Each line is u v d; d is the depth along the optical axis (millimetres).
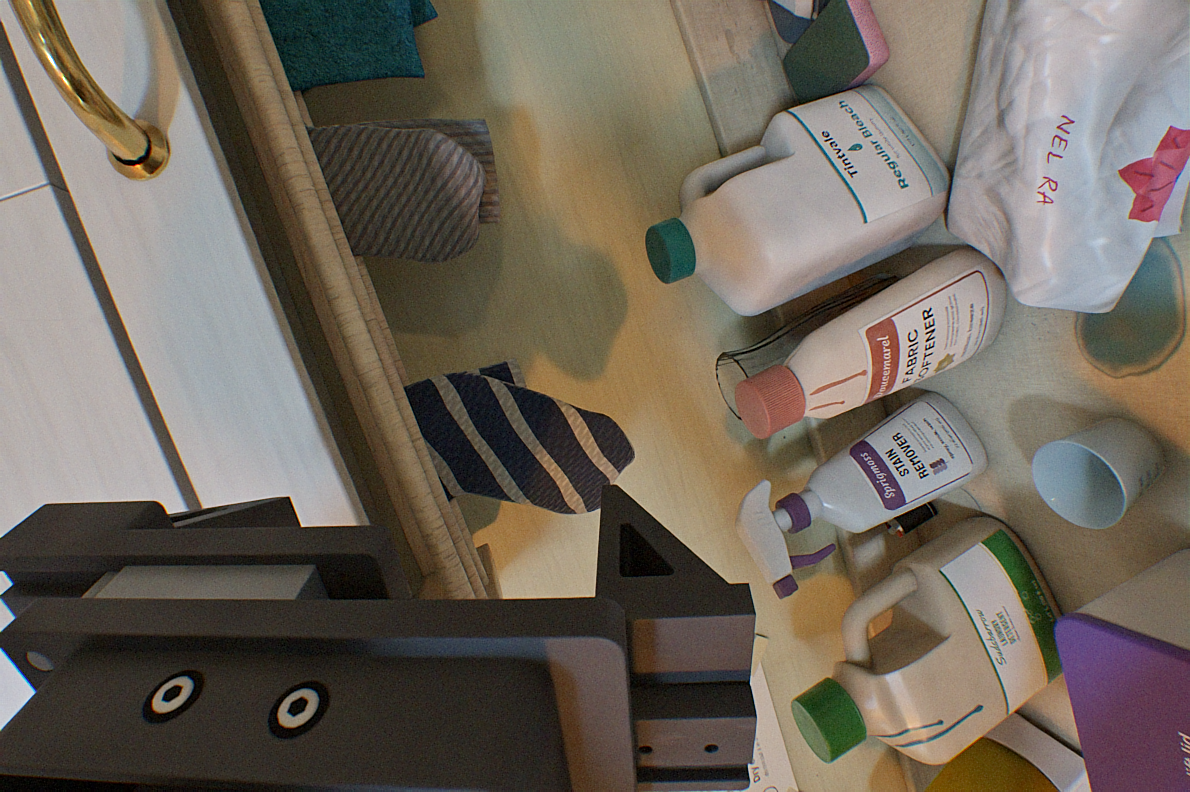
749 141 587
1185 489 373
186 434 203
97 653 85
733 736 113
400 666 79
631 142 575
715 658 114
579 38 557
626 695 82
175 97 197
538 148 552
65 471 197
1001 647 487
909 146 459
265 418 210
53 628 85
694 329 600
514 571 563
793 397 417
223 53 439
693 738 114
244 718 74
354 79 381
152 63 195
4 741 73
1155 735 325
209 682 79
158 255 198
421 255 402
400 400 339
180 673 81
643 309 585
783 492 635
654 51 577
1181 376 353
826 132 457
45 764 69
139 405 202
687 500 606
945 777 584
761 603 635
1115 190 335
